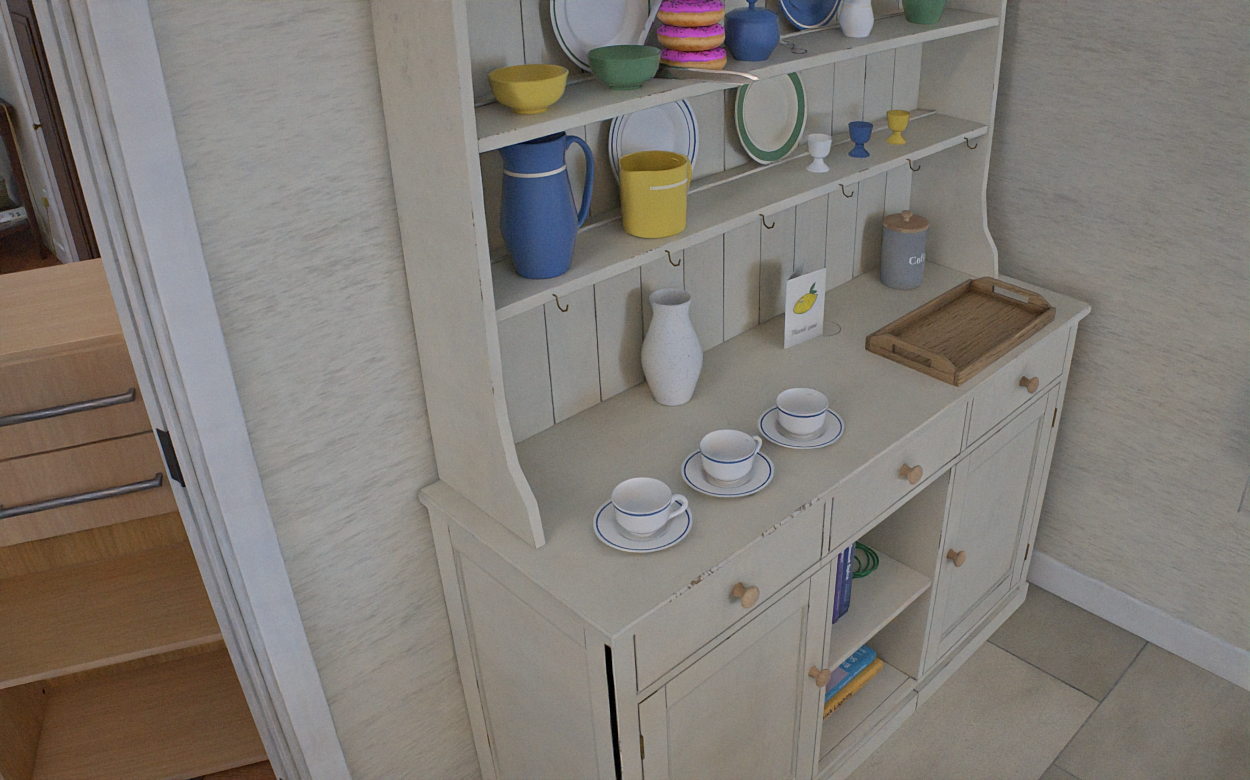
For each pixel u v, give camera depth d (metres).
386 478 1.570
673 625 1.459
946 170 2.289
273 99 1.227
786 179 1.830
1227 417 2.166
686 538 1.510
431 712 1.824
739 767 1.800
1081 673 2.421
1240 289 2.044
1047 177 2.275
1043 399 2.244
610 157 1.622
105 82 1.067
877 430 1.767
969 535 2.220
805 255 2.156
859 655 2.243
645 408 1.834
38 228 4.741
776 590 1.644
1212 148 1.980
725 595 1.534
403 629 1.704
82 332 1.625
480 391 1.428
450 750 1.898
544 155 1.355
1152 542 2.418
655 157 1.617
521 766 1.822
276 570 1.450
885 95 2.169
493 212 1.526
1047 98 2.202
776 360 1.989
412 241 1.413
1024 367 2.094
